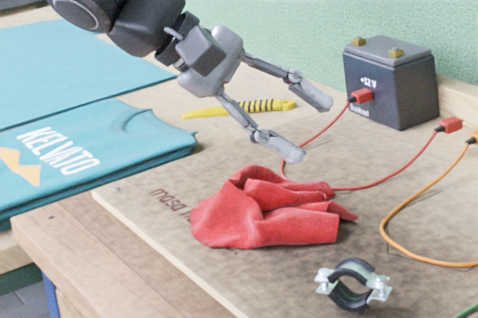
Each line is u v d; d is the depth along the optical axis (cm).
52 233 122.1
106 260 113.7
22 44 220.4
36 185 137.9
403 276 99.9
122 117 160.4
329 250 106.8
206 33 73.1
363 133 135.6
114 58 201.1
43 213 127.8
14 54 213.6
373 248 105.9
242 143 137.9
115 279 109.4
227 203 111.8
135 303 104.1
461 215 110.2
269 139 81.7
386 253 104.6
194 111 166.3
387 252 104.7
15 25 239.3
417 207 113.4
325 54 169.8
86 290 107.9
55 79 193.0
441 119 136.7
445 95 135.6
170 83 183.0
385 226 110.1
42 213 127.9
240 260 107.2
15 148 152.2
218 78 80.1
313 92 83.7
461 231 106.9
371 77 136.9
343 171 125.0
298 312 96.2
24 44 220.2
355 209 114.9
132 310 102.9
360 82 139.5
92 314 105.7
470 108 131.8
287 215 108.6
